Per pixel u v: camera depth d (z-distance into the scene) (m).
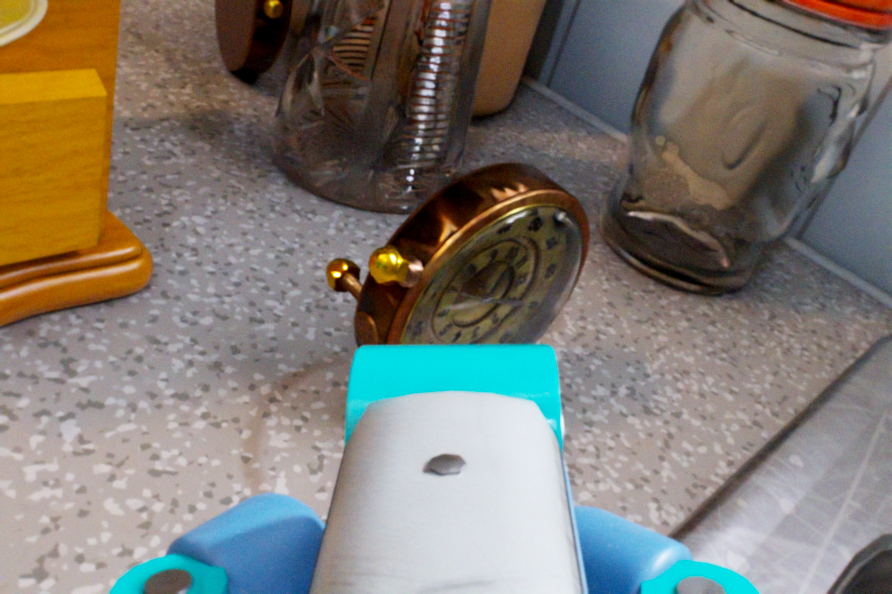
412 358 0.065
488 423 0.056
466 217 0.205
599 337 0.296
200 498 0.201
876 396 0.308
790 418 0.289
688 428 0.270
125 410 0.216
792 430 0.278
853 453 0.279
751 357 0.312
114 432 0.210
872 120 0.367
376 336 0.214
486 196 0.209
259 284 0.269
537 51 0.467
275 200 0.309
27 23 0.195
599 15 0.438
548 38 0.461
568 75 0.459
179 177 0.304
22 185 0.207
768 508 0.246
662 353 0.299
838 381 0.310
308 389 0.239
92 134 0.211
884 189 0.372
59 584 0.176
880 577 0.262
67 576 0.178
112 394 0.219
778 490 0.253
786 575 0.229
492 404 0.058
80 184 0.217
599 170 0.404
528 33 0.394
